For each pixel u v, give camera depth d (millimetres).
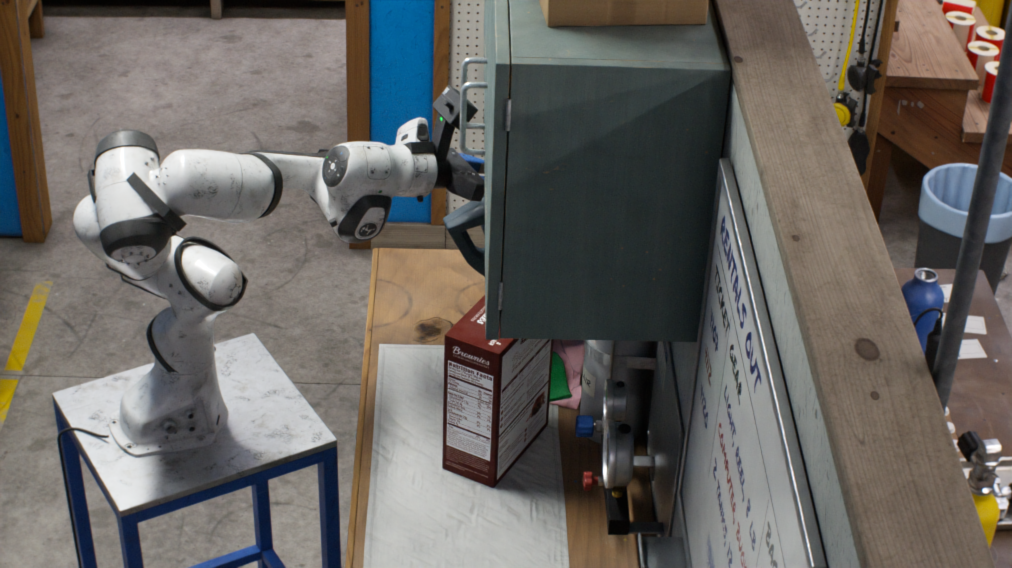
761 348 1764
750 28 2162
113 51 6041
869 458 1456
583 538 2710
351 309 4758
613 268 2246
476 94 4746
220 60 5999
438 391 3012
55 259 4914
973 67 5188
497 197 2182
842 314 1636
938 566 1344
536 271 2247
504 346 2657
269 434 3097
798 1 4588
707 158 2150
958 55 4969
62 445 3222
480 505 2766
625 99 2101
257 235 5057
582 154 2145
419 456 2862
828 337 1604
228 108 5705
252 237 5047
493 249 2227
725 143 2133
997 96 1399
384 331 3158
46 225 5002
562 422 2954
